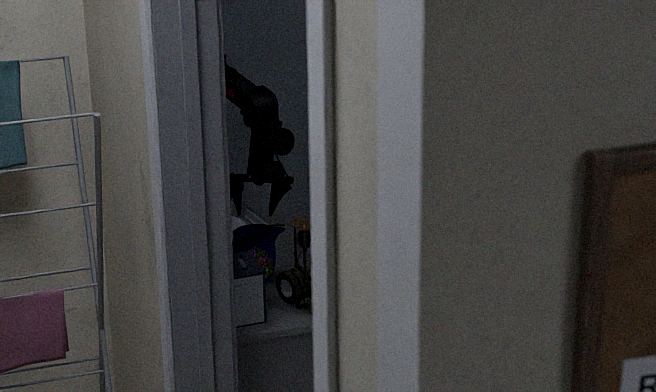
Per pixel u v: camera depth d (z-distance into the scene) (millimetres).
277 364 3117
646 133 1399
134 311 3290
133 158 2999
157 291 2930
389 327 1491
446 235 1372
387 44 1379
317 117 1600
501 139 1351
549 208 1397
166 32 2580
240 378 3101
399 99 1367
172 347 2836
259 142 3196
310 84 1609
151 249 2932
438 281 1389
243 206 3753
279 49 3619
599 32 1340
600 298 1427
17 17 3385
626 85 1371
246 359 3088
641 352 1479
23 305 3215
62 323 3256
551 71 1340
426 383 1430
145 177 2883
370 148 1471
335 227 1632
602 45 1346
